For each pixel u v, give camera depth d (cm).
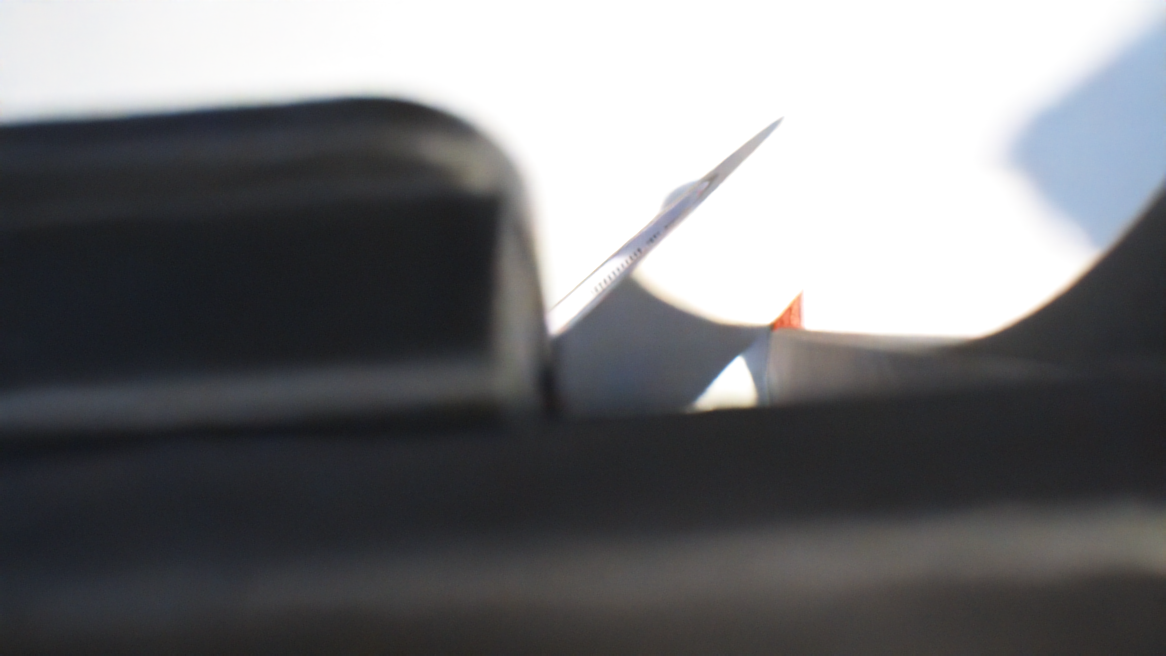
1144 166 26.2
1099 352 5.8
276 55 34.1
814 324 28.9
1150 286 5.3
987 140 27.4
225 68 34.7
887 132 28.1
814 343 11.8
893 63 28.0
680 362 12.3
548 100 31.2
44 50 37.1
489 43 31.7
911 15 27.8
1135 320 5.4
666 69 30.0
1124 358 5.6
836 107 28.5
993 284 27.4
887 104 28.1
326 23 33.4
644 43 30.2
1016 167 27.2
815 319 28.9
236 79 34.6
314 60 33.6
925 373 8.3
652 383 12.2
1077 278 6.0
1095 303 5.8
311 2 33.6
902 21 27.9
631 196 30.5
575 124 30.9
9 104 37.7
